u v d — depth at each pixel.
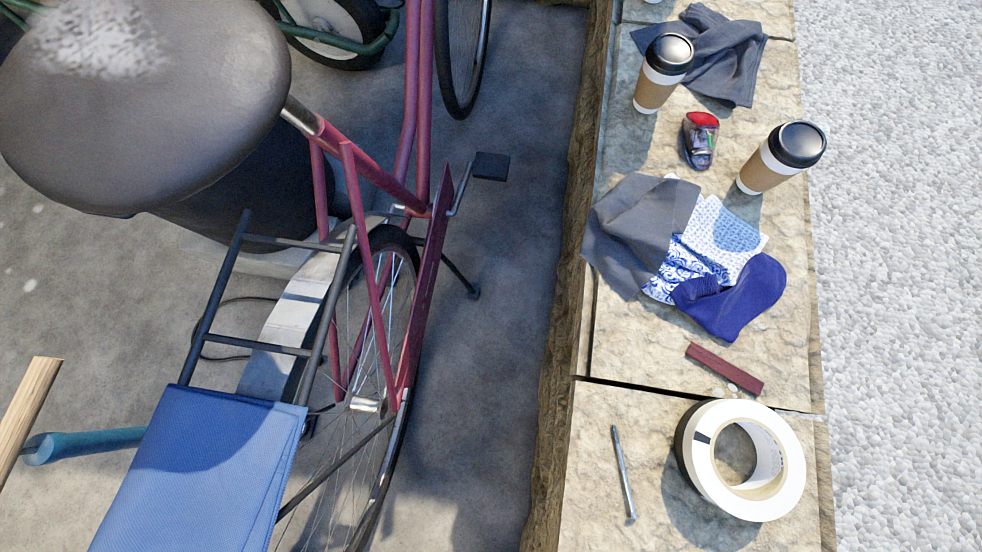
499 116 1.344
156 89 0.212
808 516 0.460
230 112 0.220
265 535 0.332
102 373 1.105
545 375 0.908
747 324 0.528
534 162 1.290
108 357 1.118
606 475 0.475
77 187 0.208
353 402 0.731
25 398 0.503
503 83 1.385
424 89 0.788
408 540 0.975
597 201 0.590
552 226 1.222
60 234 1.233
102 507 1.005
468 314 1.142
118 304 1.163
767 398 0.500
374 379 1.091
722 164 0.600
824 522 0.465
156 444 0.342
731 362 0.514
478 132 1.326
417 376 1.092
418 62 0.703
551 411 0.785
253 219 0.818
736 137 0.615
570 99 1.362
